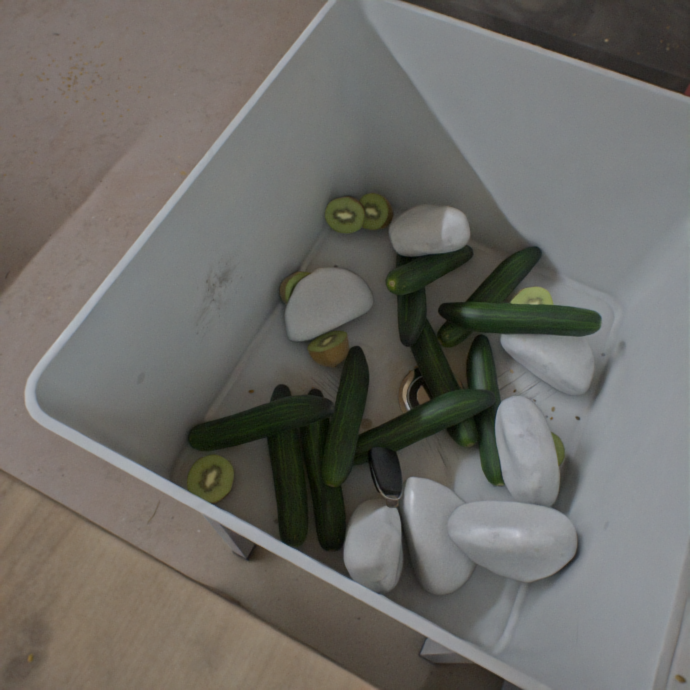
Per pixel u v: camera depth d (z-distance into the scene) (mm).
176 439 723
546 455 643
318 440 723
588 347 762
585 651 482
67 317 1457
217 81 1808
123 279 510
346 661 1142
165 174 1651
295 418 681
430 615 675
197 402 736
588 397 789
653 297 746
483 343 784
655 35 1468
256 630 387
